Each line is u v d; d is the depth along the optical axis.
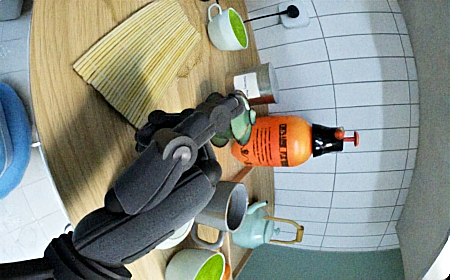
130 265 0.191
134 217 0.084
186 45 0.291
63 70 0.145
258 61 0.486
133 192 0.085
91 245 0.072
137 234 0.082
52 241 0.082
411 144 0.243
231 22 0.322
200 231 0.318
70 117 0.154
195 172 0.104
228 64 0.445
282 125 0.343
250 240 0.382
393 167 0.296
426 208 0.129
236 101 0.118
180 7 0.281
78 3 0.145
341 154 0.410
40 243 0.603
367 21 0.257
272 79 0.369
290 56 0.438
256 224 0.391
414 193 0.211
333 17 0.321
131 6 0.208
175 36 0.275
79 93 0.161
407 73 0.216
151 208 0.088
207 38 0.369
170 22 0.262
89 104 0.171
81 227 0.078
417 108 0.212
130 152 0.212
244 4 0.451
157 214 0.088
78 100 0.161
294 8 0.345
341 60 0.350
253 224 0.392
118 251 0.077
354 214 0.398
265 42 0.469
